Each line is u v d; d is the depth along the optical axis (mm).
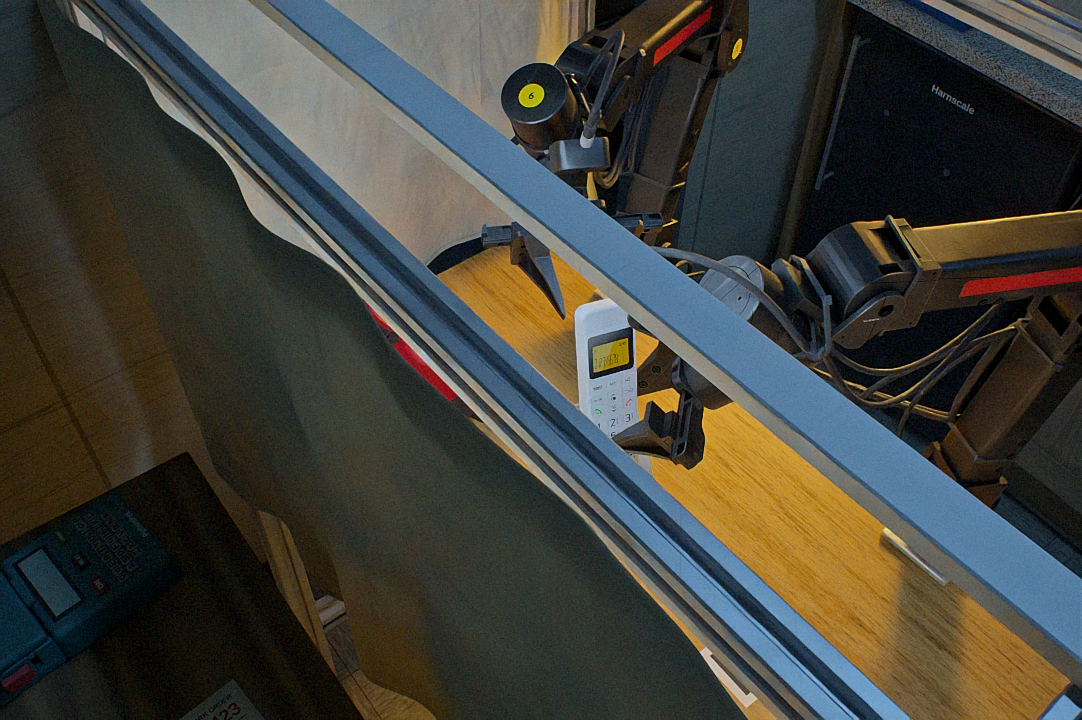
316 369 669
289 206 642
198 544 916
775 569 1104
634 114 1162
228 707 813
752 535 1133
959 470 998
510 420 511
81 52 773
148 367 1419
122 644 848
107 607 833
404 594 834
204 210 722
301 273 604
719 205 2108
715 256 2227
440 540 634
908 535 455
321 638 1694
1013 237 774
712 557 454
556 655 591
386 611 881
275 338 757
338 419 698
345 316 603
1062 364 880
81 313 1295
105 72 764
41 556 855
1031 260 762
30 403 1329
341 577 879
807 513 1154
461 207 1408
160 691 821
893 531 462
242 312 784
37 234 1190
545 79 903
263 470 1068
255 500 1129
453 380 548
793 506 1160
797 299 735
